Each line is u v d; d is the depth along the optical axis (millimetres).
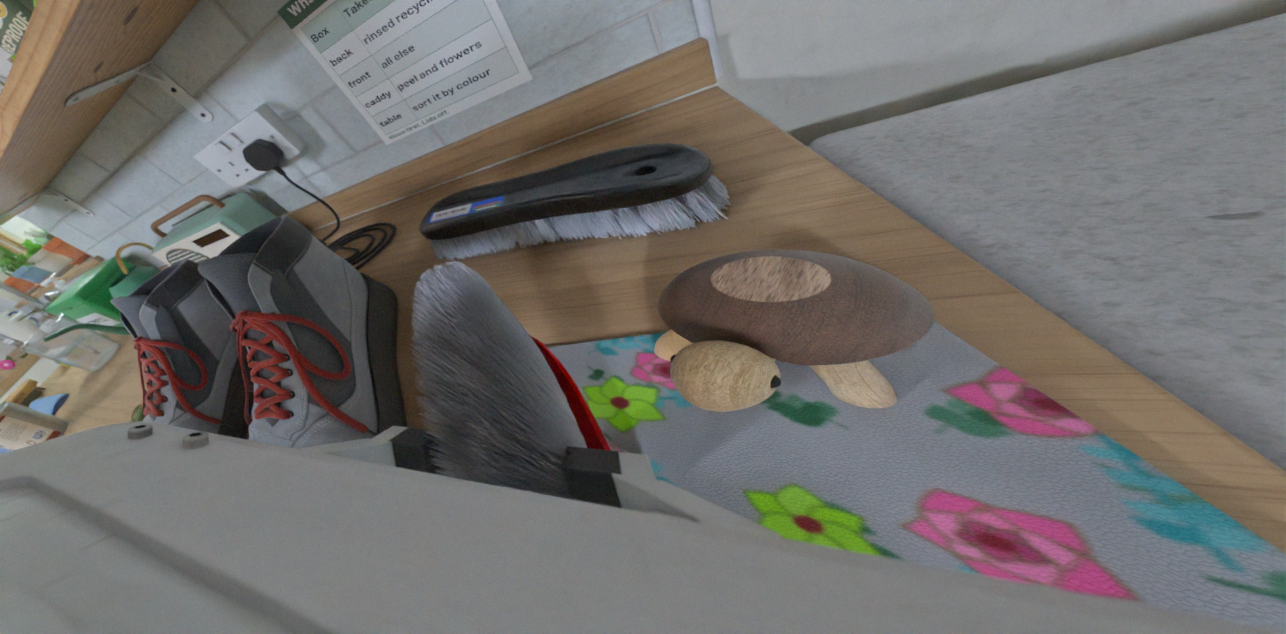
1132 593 98
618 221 268
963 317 153
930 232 179
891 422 141
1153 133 191
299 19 391
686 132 317
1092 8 262
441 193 488
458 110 431
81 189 757
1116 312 160
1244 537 96
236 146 515
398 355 319
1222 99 186
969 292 157
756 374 137
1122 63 219
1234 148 173
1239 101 183
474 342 114
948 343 148
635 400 193
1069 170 199
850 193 211
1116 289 163
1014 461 121
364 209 584
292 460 73
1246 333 140
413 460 97
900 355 152
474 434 99
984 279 157
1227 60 195
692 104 338
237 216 558
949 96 319
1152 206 174
